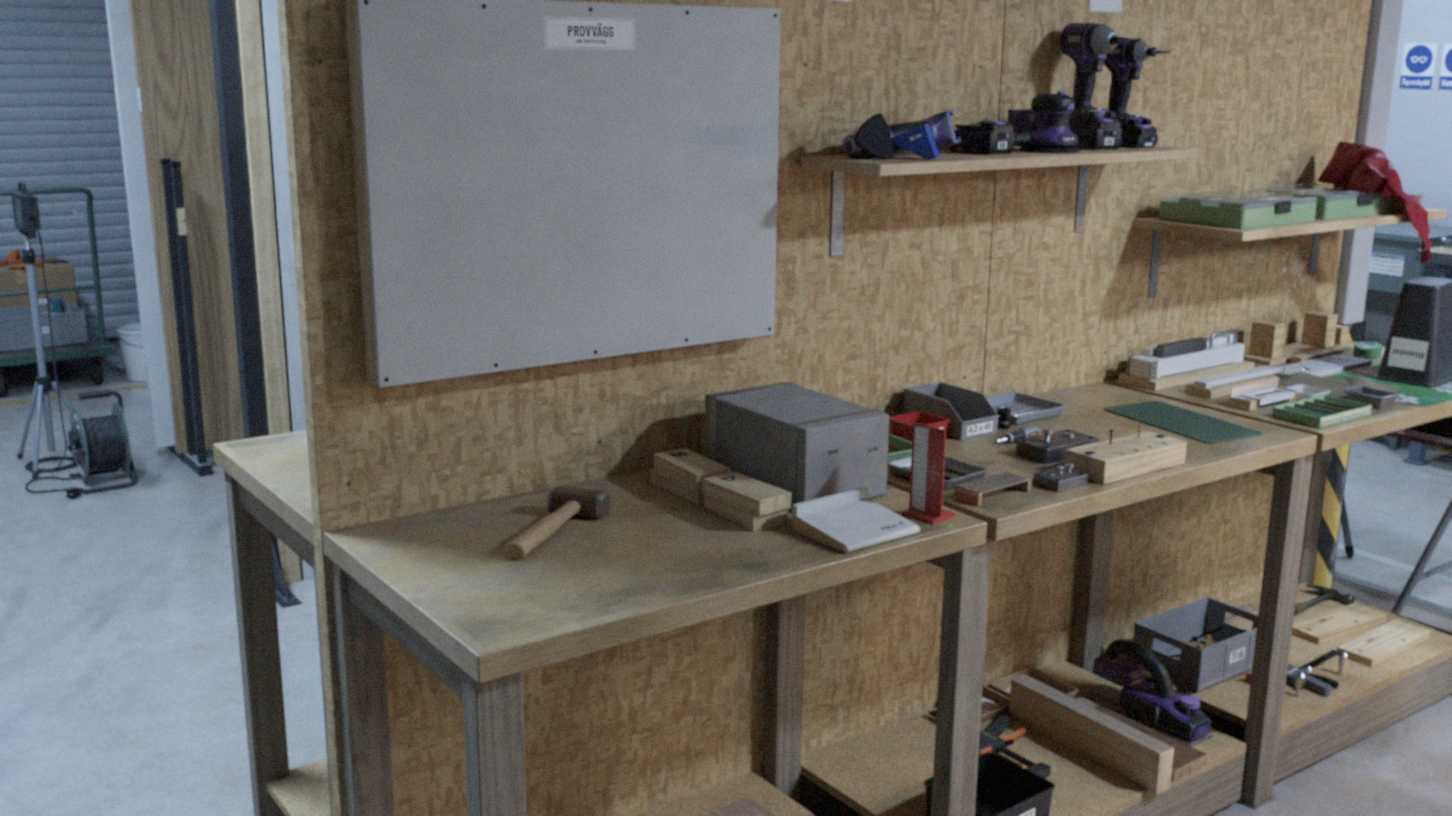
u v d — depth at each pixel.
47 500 5.098
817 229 2.709
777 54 2.493
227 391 5.614
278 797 2.796
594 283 2.368
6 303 6.898
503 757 1.870
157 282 5.517
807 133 2.644
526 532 2.147
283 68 2.069
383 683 2.305
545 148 2.259
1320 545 4.034
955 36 2.816
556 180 2.283
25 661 3.765
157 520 4.897
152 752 3.288
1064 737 3.036
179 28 5.278
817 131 2.658
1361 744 3.396
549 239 2.299
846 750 3.011
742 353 2.664
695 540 2.208
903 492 2.463
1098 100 3.113
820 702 2.993
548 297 2.321
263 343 4.131
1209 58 3.315
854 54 2.671
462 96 2.155
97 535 4.740
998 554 3.241
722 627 2.782
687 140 2.418
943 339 2.981
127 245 7.779
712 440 2.532
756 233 2.550
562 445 2.467
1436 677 3.554
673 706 2.749
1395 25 3.703
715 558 2.131
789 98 2.602
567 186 2.298
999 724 3.084
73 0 7.362
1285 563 2.959
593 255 2.355
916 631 3.128
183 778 3.173
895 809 2.778
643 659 2.679
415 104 2.113
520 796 1.901
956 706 2.412
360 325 2.196
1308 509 3.938
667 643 2.706
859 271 2.797
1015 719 3.157
